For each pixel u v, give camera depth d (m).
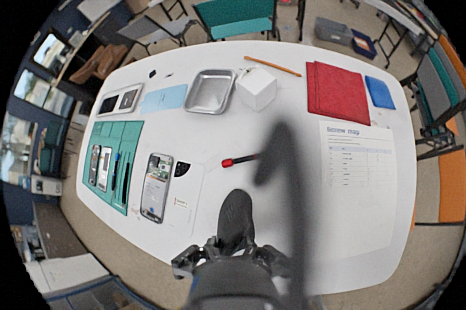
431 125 0.318
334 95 0.266
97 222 1.221
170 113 0.332
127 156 0.336
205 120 0.312
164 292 0.957
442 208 0.203
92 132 0.402
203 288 0.074
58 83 0.692
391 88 0.249
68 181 1.538
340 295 0.720
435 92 0.217
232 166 0.287
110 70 1.095
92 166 0.361
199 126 0.312
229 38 1.282
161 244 0.284
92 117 0.426
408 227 0.187
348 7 1.182
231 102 0.309
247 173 0.280
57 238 0.782
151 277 1.002
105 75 1.073
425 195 0.671
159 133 0.328
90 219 1.259
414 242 0.615
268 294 0.071
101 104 0.414
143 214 0.301
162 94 0.349
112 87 0.425
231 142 0.294
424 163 0.725
